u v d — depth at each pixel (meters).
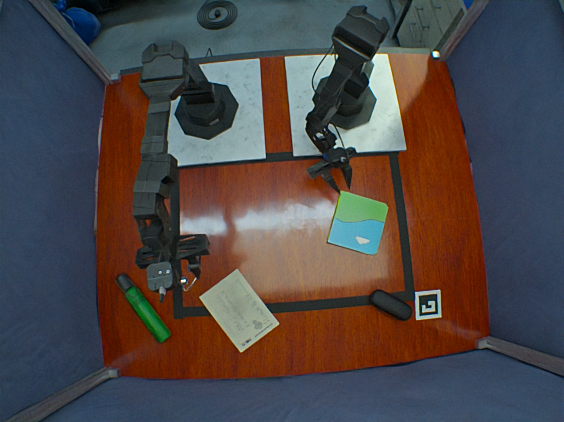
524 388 0.606
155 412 0.698
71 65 0.886
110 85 1.125
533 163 0.741
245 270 1.013
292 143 1.067
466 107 1.047
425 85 1.116
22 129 0.675
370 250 1.003
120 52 2.105
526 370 0.700
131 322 0.985
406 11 1.812
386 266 1.012
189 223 1.037
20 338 0.614
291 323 0.985
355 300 0.995
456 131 1.086
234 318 0.988
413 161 1.068
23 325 0.633
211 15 2.144
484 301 0.988
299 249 1.022
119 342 0.974
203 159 1.058
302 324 0.984
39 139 0.747
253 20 2.131
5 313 0.580
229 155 1.060
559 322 0.655
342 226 1.016
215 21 2.134
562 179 0.643
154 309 0.993
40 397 0.630
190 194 1.053
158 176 0.569
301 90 1.097
